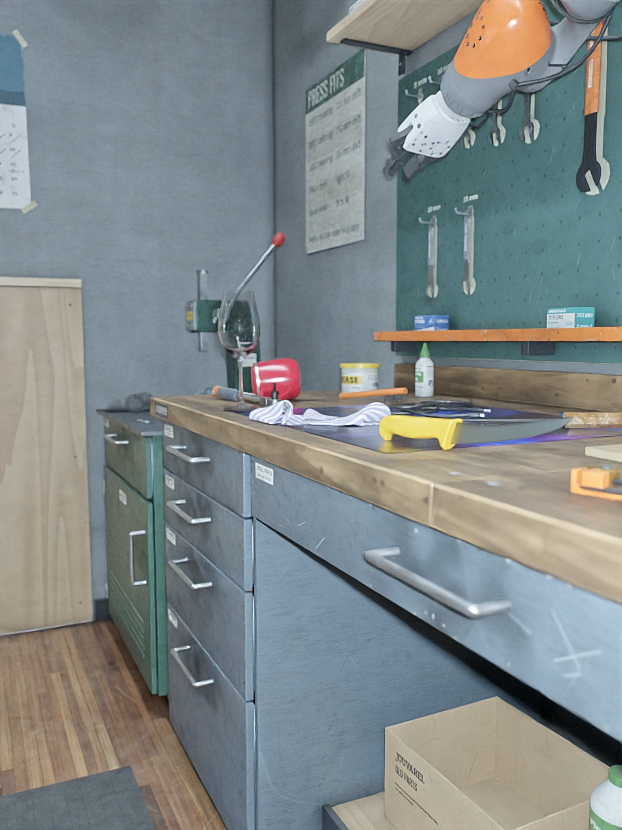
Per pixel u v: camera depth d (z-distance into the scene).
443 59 1.807
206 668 1.513
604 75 1.363
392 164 1.411
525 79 1.200
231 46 2.755
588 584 0.531
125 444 2.196
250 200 2.841
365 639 1.369
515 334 1.470
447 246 1.826
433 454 0.880
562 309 1.387
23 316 2.531
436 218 1.863
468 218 1.731
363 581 0.881
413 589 0.781
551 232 1.503
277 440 1.057
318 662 1.332
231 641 1.354
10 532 2.578
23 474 2.578
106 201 2.619
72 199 2.571
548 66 1.196
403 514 0.756
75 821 1.589
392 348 1.951
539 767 1.342
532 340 1.426
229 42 2.750
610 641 0.540
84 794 1.683
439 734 1.381
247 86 2.794
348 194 2.318
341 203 2.363
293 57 2.656
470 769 1.424
